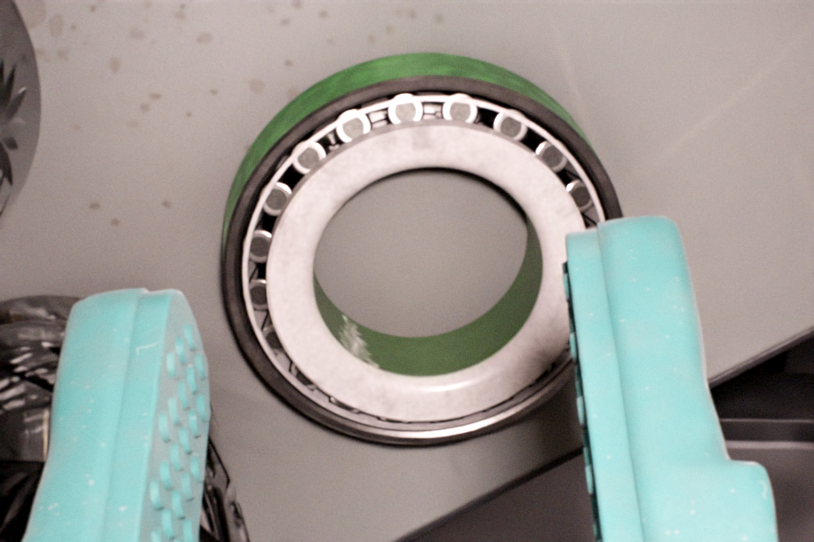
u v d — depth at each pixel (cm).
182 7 31.1
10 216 32.5
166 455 16.6
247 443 34.9
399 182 32.9
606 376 15.7
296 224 30.8
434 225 33.3
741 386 58.4
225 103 32.0
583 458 54.1
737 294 34.6
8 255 32.8
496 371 32.5
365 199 33.0
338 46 31.7
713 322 34.8
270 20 31.4
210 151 32.3
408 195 33.0
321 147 30.8
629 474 14.8
